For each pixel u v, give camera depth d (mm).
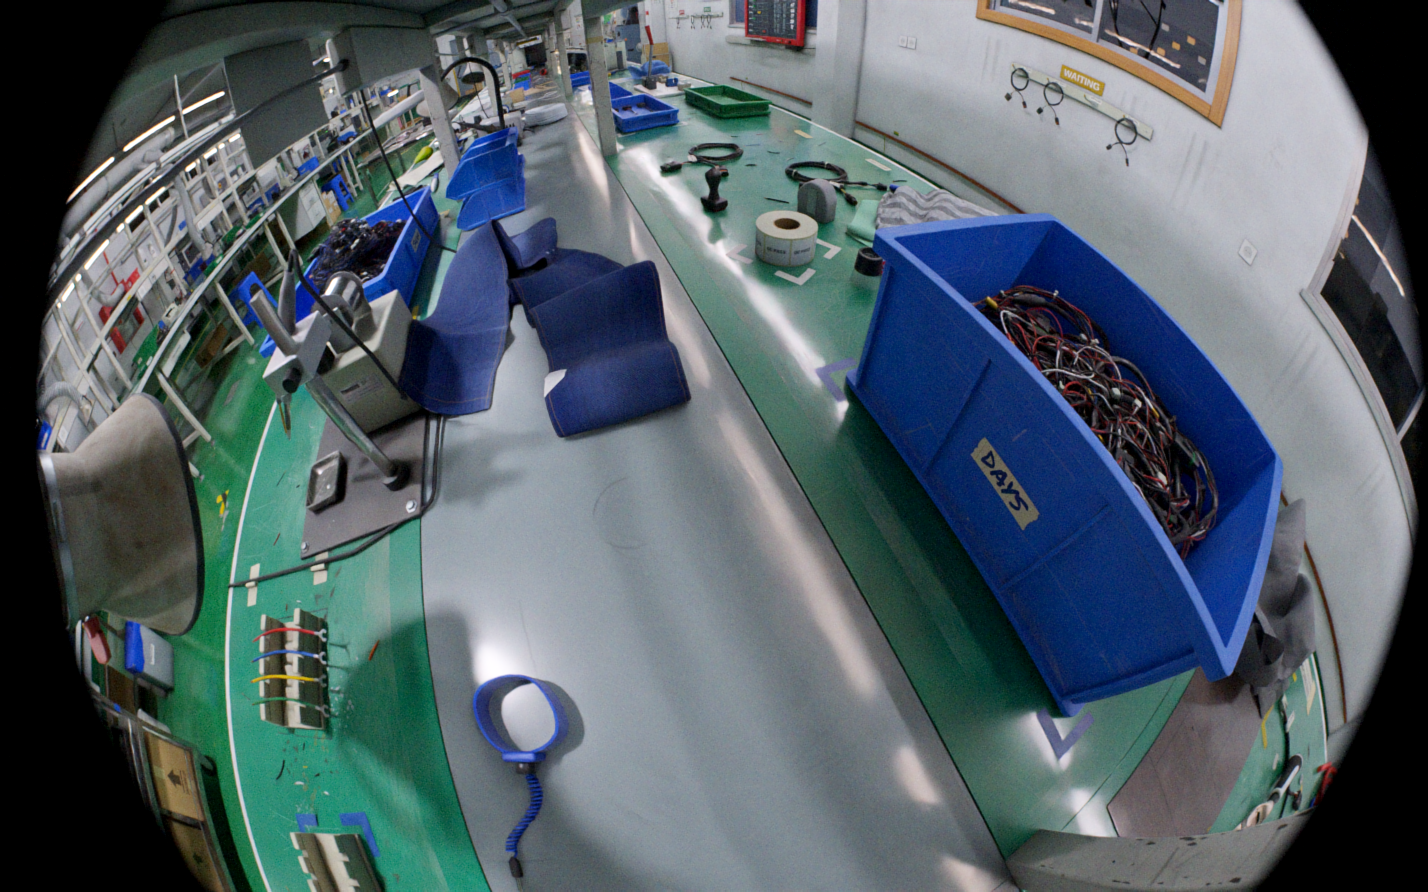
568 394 388
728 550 332
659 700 260
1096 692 191
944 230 321
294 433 406
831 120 2964
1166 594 136
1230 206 758
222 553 954
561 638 285
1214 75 500
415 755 208
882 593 304
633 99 1303
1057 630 231
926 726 238
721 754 236
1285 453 714
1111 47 963
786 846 192
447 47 8556
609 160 913
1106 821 146
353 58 252
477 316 520
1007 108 1739
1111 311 341
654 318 487
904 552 324
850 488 363
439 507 351
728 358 463
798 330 491
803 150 928
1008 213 2095
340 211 3649
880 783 216
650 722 250
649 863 183
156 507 73
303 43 168
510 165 671
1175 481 246
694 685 267
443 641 273
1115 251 1502
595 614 298
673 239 632
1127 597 169
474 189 671
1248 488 193
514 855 170
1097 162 1383
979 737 226
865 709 252
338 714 210
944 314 278
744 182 780
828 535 341
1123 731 194
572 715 249
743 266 578
